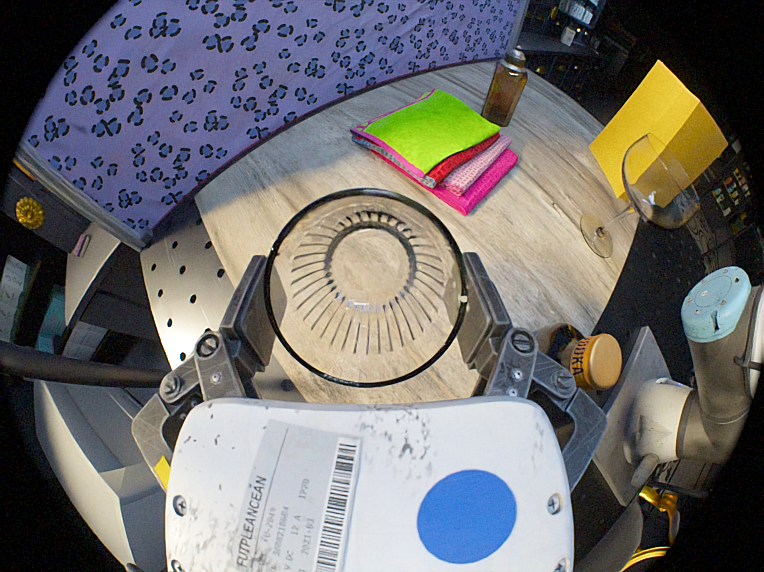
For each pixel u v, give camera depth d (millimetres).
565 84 1031
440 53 370
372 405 56
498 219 275
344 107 347
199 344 68
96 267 287
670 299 239
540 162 309
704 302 80
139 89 126
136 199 231
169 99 170
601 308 239
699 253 270
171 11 73
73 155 101
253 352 84
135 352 980
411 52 339
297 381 225
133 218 246
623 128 231
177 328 243
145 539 169
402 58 344
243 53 189
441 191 276
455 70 400
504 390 60
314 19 197
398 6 228
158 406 56
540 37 685
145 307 491
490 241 266
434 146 261
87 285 276
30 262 223
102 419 339
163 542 217
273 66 234
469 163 276
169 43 108
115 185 186
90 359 576
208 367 62
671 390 137
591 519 149
